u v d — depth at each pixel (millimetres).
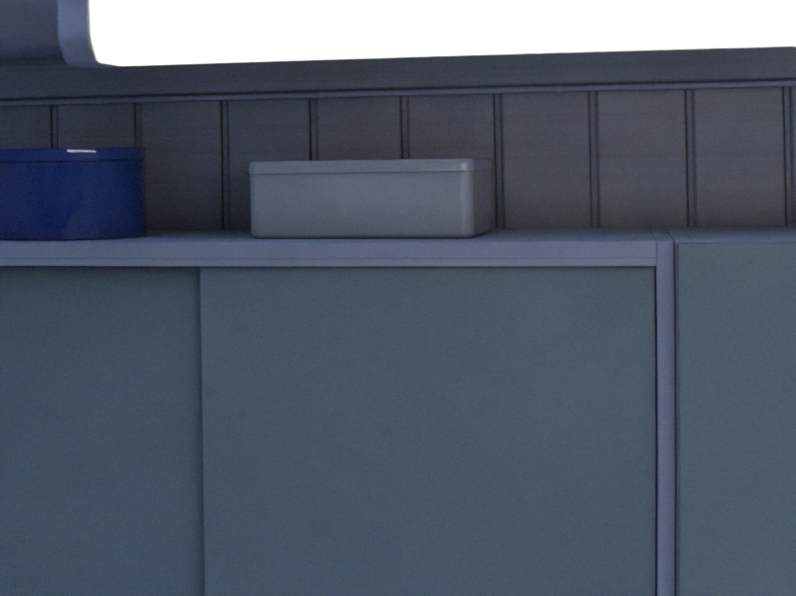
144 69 2198
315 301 1839
